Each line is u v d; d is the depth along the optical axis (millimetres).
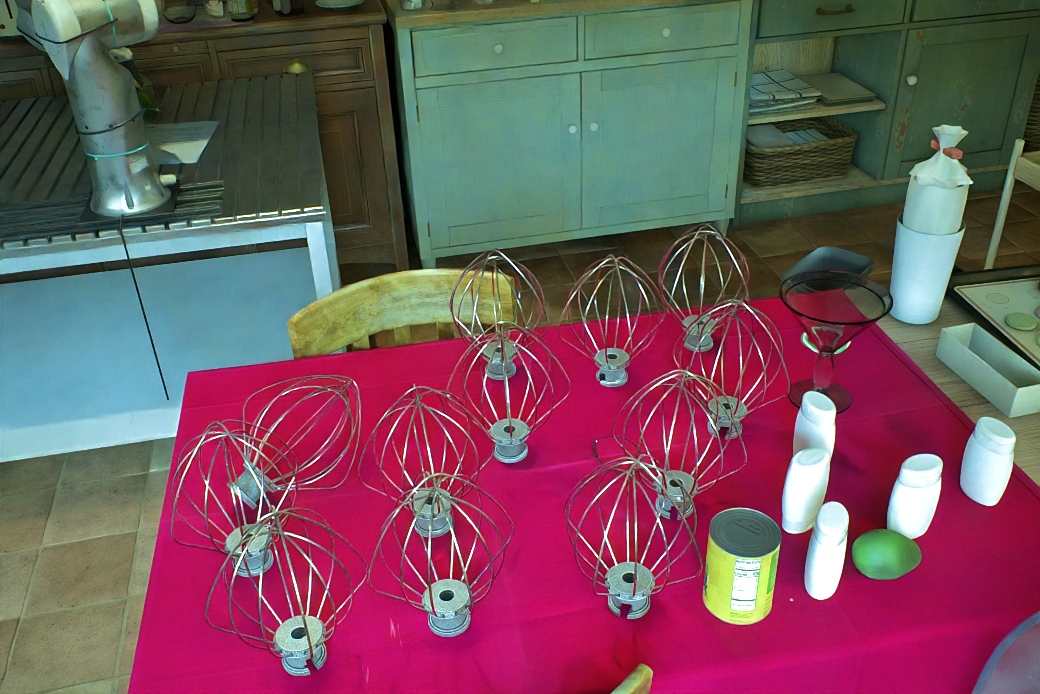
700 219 3452
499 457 1304
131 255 1987
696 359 1502
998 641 1059
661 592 1096
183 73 2894
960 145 3664
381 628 1067
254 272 2952
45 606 2126
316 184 2112
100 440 2253
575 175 3255
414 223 3313
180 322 2709
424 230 3236
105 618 2090
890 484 1238
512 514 1217
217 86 2806
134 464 2542
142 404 2372
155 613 1096
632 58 3089
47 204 2034
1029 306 1591
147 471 2518
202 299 2818
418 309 1664
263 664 1030
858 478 1250
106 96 1837
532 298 3218
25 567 2231
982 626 1041
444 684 999
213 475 1303
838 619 1052
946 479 1242
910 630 1035
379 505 1240
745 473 1267
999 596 1071
